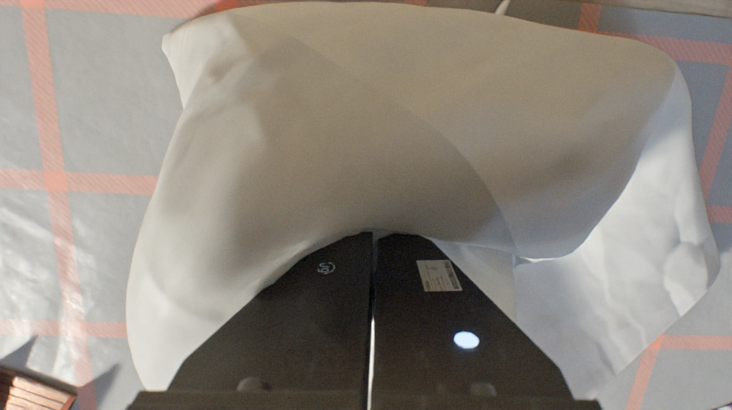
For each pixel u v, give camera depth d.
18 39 0.158
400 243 0.134
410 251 0.130
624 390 0.227
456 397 0.072
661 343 0.220
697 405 0.234
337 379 0.084
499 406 0.070
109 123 0.169
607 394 0.227
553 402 0.071
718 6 0.172
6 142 0.169
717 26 0.174
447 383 0.084
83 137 0.170
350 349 0.092
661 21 0.172
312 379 0.085
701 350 0.223
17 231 0.180
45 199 0.177
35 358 0.198
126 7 0.158
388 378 0.085
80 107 0.167
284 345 0.093
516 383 0.084
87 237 0.183
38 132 0.169
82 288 0.189
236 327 0.099
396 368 0.087
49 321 0.193
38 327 0.194
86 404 0.207
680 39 0.175
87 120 0.169
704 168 0.192
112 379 0.204
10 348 0.196
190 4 0.159
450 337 0.095
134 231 0.183
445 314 0.103
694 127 0.186
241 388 0.075
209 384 0.084
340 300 0.108
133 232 0.183
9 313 0.191
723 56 0.178
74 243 0.183
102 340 0.198
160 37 0.162
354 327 0.098
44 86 0.164
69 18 0.157
